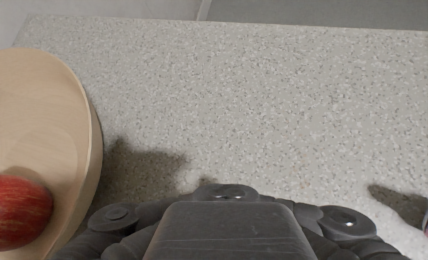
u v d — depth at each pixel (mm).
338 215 65
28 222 217
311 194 215
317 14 1103
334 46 253
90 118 201
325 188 214
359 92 233
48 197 243
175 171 249
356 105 230
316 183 216
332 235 60
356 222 62
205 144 251
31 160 285
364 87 233
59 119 289
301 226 64
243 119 250
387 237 193
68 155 276
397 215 196
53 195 264
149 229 60
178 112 269
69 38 346
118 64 310
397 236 192
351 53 247
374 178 208
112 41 325
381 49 241
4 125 297
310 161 223
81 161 264
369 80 234
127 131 276
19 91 292
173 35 305
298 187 219
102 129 285
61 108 285
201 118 261
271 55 266
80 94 256
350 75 240
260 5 1188
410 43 237
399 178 204
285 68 257
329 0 1112
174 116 269
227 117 255
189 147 254
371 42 246
